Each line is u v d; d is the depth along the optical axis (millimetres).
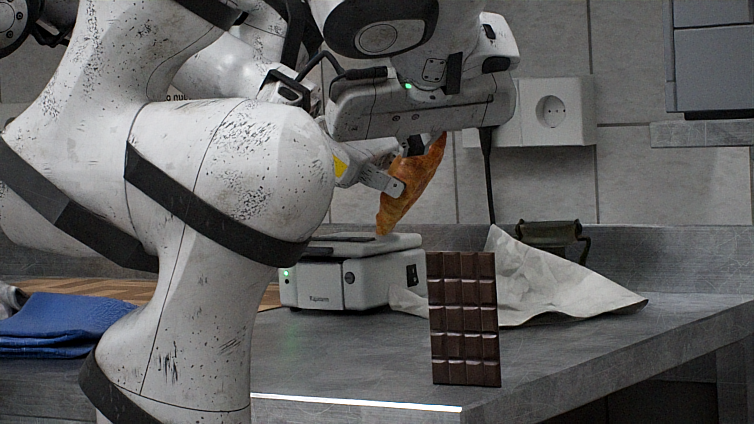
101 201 1238
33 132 1262
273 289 2372
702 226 2111
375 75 1840
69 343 1930
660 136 1710
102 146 1239
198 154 1216
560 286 2079
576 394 1678
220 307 1239
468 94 1864
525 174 2252
